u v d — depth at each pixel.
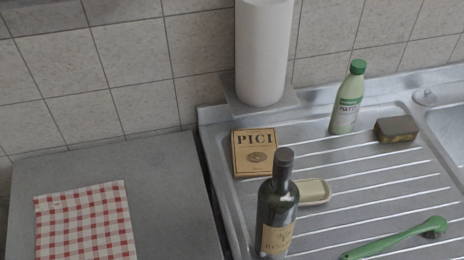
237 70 0.871
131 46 0.865
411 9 0.947
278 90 0.892
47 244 0.872
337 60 1.020
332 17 0.917
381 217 0.914
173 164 1.004
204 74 0.964
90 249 0.867
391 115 1.099
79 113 0.974
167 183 0.971
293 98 0.927
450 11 0.977
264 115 1.097
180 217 0.916
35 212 0.916
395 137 1.024
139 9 0.805
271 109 0.907
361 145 1.039
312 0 0.873
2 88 0.876
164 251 0.868
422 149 1.029
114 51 0.865
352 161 1.011
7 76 0.856
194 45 0.896
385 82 1.101
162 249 0.871
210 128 1.073
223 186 0.964
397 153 1.023
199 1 0.819
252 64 0.824
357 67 0.895
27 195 0.957
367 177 0.982
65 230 0.894
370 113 1.105
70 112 0.966
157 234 0.892
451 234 0.890
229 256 1.652
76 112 0.970
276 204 0.683
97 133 1.037
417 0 0.931
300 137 1.059
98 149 1.036
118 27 0.825
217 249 0.869
